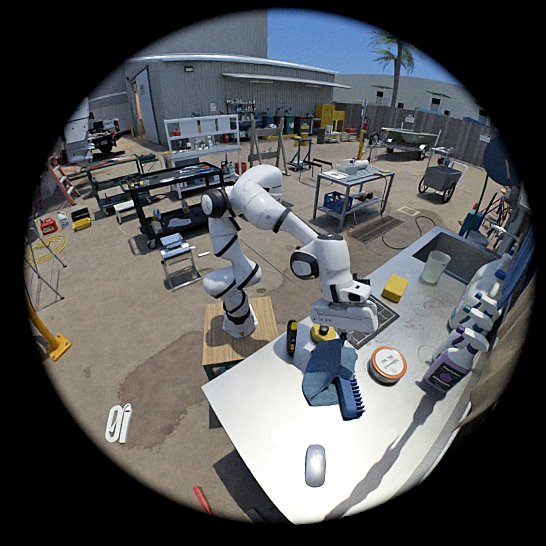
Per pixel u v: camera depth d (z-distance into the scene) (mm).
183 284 2398
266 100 10372
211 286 894
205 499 1011
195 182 4483
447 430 558
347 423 648
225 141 9839
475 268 1538
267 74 9706
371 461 560
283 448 594
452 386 667
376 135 7399
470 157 8694
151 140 10796
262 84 9834
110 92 12248
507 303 883
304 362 814
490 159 1558
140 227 3221
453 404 671
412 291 1120
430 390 719
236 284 928
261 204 686
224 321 1185
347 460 566
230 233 879
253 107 9991
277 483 523
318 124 12672
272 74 9844
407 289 1131
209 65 8077
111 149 9277
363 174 3408
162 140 9576
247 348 1072
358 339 890
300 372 783
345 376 713
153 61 7175
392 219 3851
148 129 10566
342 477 532
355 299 576
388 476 522
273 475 539
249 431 629
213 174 2973
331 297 604
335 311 626
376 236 3358
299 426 643
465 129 8360
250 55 16556
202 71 8040
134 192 2462
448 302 1057
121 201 3918
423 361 810
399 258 1350
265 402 699
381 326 941
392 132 7361
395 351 793
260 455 578
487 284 805
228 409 678
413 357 825
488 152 1548
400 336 904
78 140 4331
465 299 852
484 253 1453
